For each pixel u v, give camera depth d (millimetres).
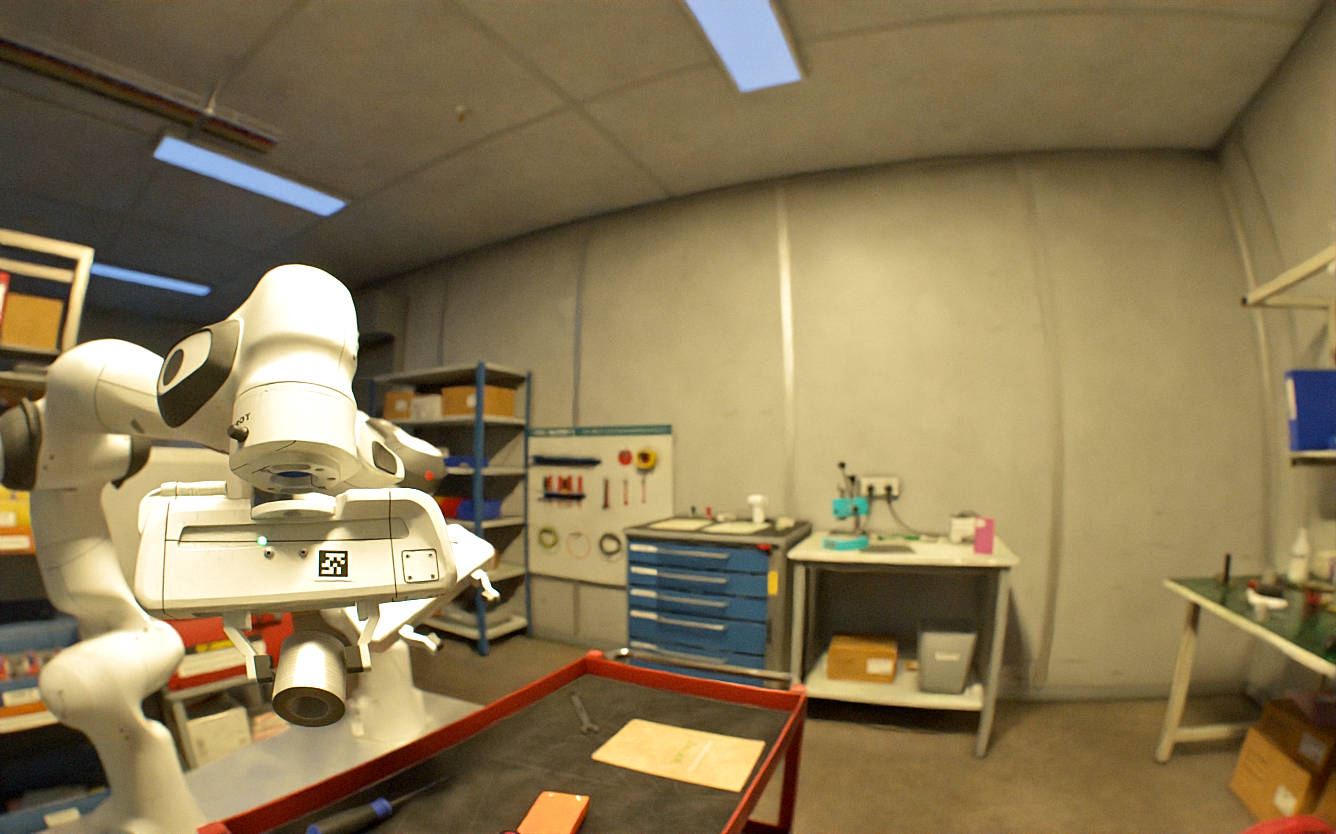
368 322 3774
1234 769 1062
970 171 2281
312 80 1617
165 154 1780
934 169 2362
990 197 2240
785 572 2035
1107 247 1987
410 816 476
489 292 3598
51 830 329
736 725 766
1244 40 970
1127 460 1935
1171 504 1824
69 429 374
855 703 2247
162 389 287
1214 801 955
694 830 496
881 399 2456
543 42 1620
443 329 3783
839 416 2540
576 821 476
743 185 2814
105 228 2368
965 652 1835
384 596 285
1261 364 1627
